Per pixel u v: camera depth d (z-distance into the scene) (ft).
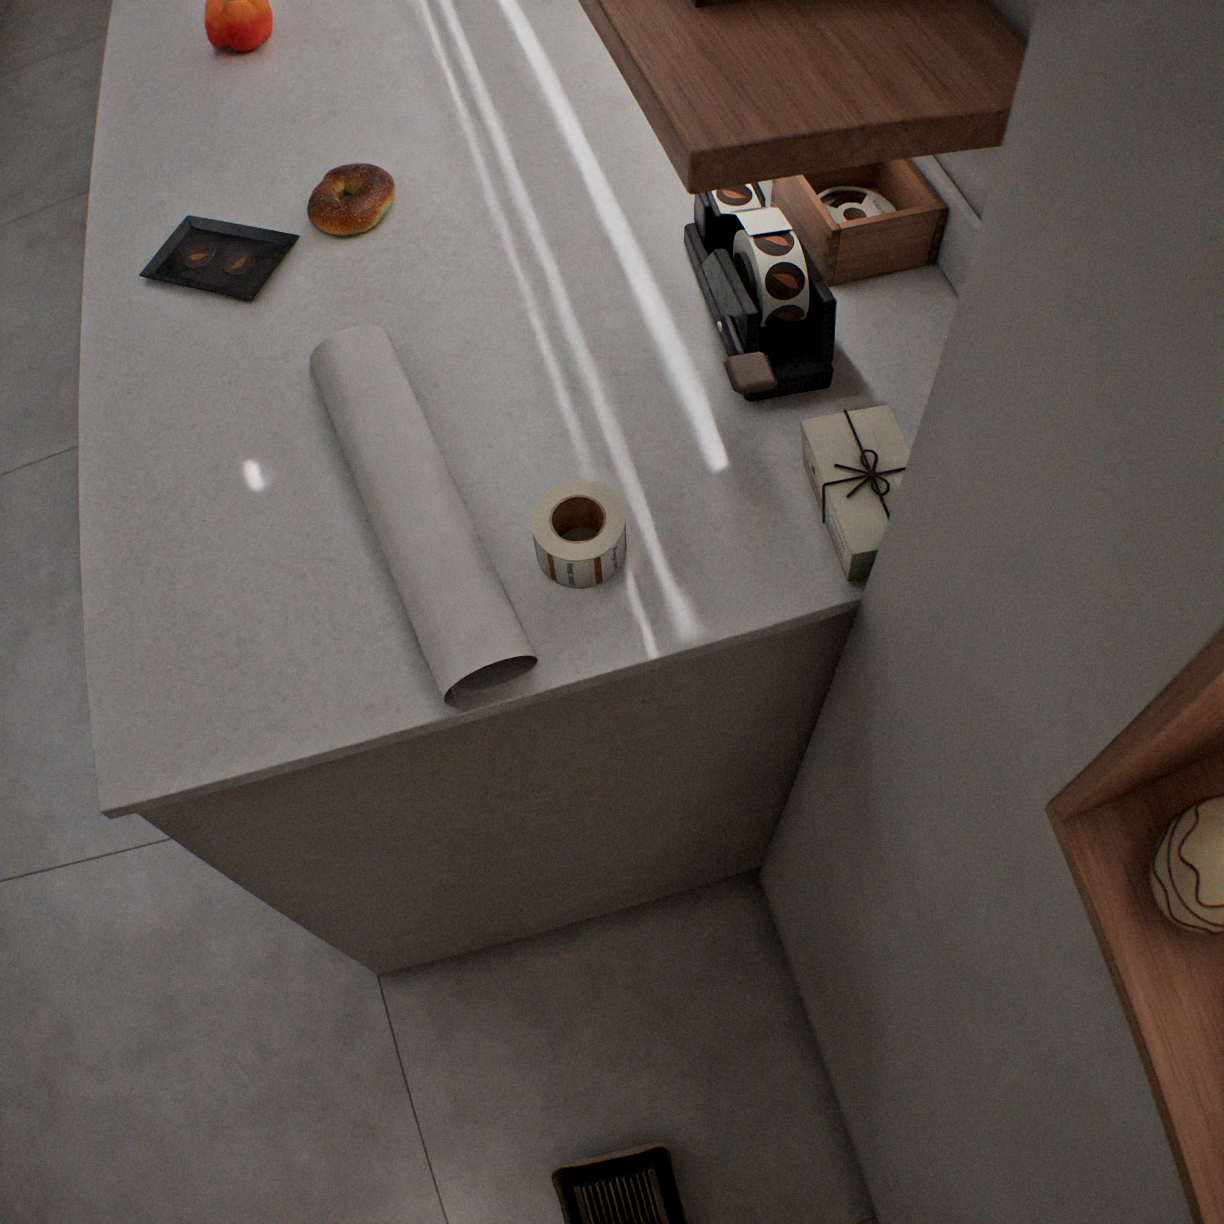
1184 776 1.944
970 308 1.754
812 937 4.524
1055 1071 2.174
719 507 2.928
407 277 3.365
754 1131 4.869
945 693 2.374
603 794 3.675
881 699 2.835
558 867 4.344
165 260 3.473
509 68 3.888
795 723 3.626
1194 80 1.002
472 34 4.023
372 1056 5.090
